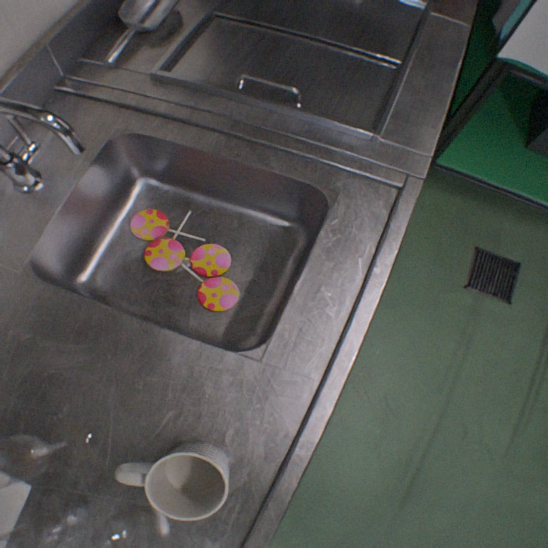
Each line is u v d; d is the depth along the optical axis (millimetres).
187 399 561
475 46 1637
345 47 738
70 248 715
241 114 683
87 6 647
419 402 1430
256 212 818
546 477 1358
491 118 1516
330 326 599
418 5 778
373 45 730
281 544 1271
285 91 699
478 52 1627
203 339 746
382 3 772
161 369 571
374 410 1417
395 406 1423
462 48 761
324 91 703
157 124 683
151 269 786
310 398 569
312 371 580
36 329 578
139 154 744
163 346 580
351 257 629
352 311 600
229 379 572
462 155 1455
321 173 667
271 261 799
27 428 537
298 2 759
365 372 1454
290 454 538
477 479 1354
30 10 564
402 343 1488
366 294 604
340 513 1309
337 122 661
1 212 627
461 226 1631
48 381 558
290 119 684
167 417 553
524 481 1353
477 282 1580
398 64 726
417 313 1522
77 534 498
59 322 583
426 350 1484
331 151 669
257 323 763
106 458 532
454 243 1608
